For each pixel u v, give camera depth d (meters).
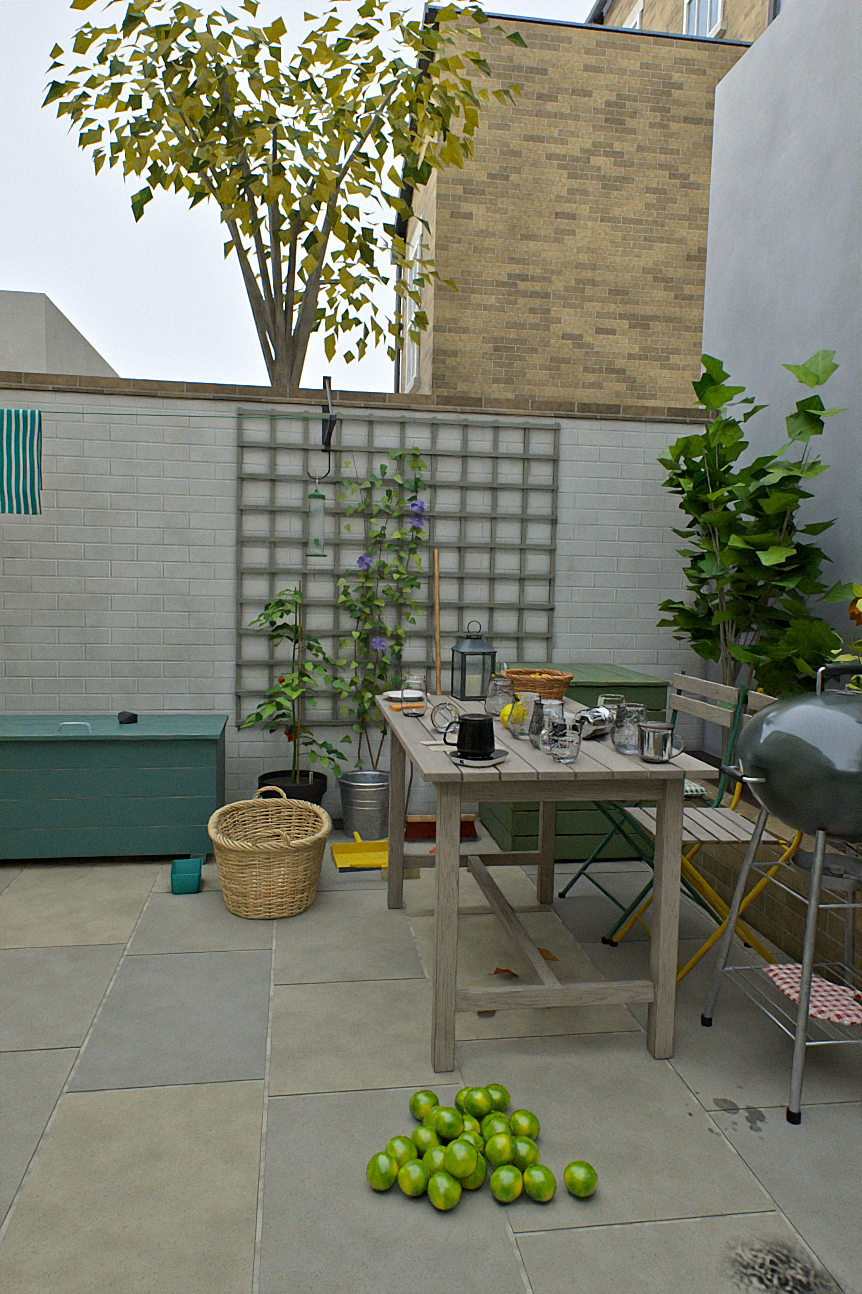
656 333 8.691
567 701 3.099
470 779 1.972
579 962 2.704
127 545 3.929
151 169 7.064
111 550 3.921
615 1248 1.568
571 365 8.592
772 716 2.078
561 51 8.332
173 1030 2.260
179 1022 2.300
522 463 4.162
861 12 3.260
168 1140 1.831
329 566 4.068
